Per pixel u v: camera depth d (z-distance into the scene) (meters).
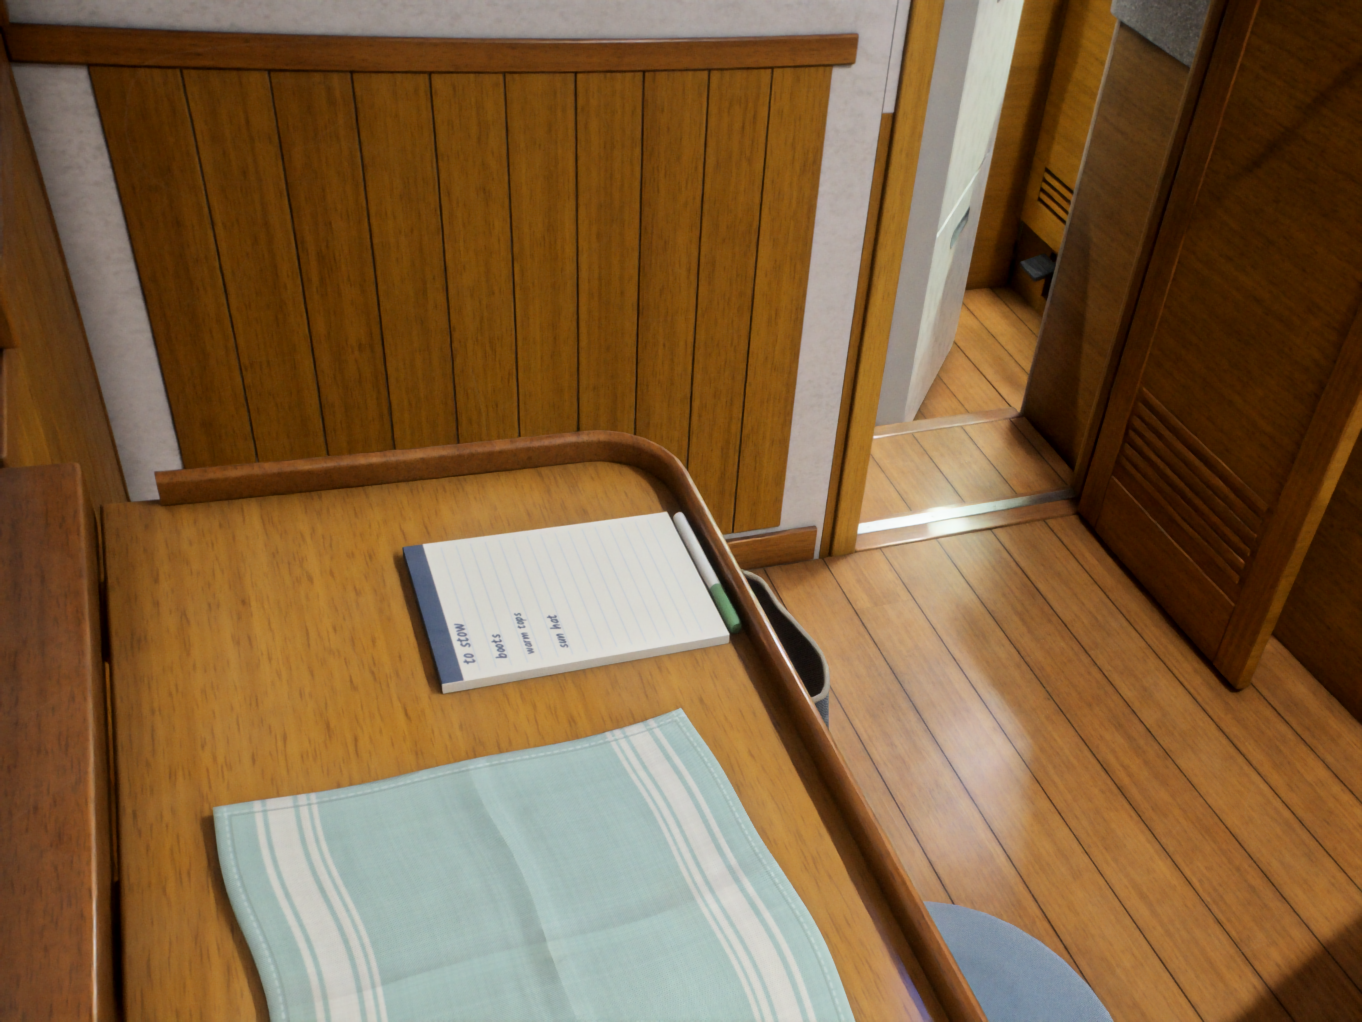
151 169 1.598
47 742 0.775
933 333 2.993
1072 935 1.784
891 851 0.795
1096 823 1.939
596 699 0.895
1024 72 3.278
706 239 1.899
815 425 2.171
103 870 0.738
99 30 1.502
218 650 0.889
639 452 1.093
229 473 0.995
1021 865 1.864
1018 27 3.204
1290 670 2.239
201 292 1.695
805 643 1.843
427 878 0.766
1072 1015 1.168
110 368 1.716
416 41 1.613
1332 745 2.115
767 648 0.926
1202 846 1.928
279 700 0.862
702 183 1.853
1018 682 2.148
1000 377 3.271
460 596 0.944
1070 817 1.942
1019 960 1.203
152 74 1.544
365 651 0.904
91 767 0.767
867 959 0.764
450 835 0.791
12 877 0.708
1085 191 2.505
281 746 0.834
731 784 0.852
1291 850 1.942
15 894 0.701
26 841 0.725
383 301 1.781
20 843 0.724
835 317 2.062
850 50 1.816
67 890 0.705
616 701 0.896
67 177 1.578
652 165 1.807
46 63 1.510
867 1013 0.738
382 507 1.022
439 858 0.777
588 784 0.832
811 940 0.761
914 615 2.246
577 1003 0.716
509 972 0.726
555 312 1.878
